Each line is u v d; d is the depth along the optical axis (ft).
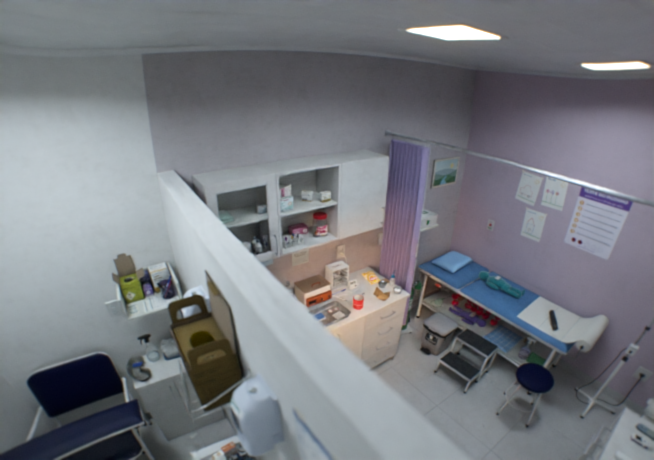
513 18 2.608
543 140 8.616
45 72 4.252
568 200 8.453
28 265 5.095
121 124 5.197
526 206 9.661
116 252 6.008
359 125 8.091
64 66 4.351
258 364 2.921
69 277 5.607
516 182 9.746
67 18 2.586
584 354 8.860
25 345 5.527
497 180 10.308
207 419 7.797
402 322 9.598
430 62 8.495
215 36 4.402
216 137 6.299
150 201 6.048
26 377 5.753
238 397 2.773
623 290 7.627
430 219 9.989
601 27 2.653
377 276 9.857
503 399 8.684
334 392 1.785
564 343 7.661
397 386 9.429
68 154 4.870
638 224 7.033
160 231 6.393
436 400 8.873
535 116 8.597
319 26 3.887
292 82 6.684
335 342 2.160
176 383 6.803
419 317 12.374
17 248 4.901
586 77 7.129
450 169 10.762
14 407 5.551
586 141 7.601
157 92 5.325
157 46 4.876
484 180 10.727
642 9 2.207
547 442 7.292
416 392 9.188
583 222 8.207
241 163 6.822
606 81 6.828
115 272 6.135
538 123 8.588
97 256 5.807
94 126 4.947
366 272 9.845
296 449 2.820
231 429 7.952
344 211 7.699
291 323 2.326
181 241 5.048
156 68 5.137
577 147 7.846
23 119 4.320
